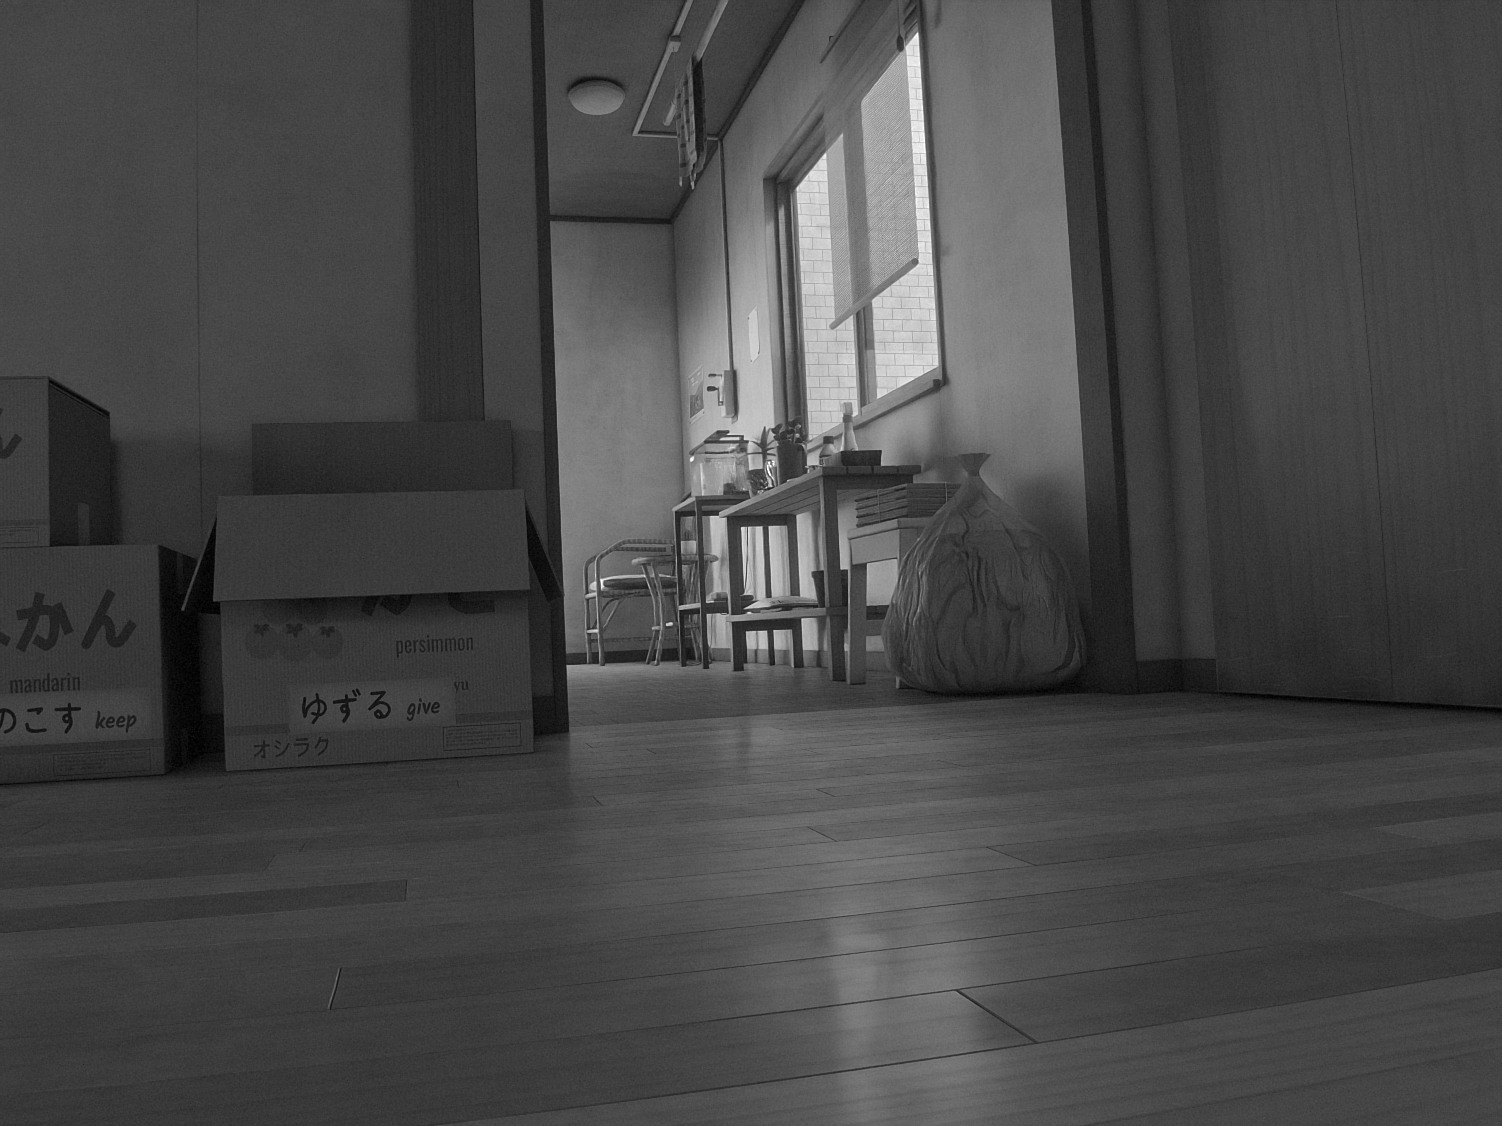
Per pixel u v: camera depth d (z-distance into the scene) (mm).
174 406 1946
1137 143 2381
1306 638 1929
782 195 5036
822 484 3443
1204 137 2133
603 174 6142
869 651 4025
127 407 1929
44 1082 454
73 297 1918
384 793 1319
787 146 4708
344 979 589
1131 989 517
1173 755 1329
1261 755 1286
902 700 2460
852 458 3446
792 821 1013
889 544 2945
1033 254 2855
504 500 1713
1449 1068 405
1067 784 1149
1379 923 596
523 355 2072
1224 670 2138
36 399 1593
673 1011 520
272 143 2005
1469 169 1581
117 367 1929
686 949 621
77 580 1585
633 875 817
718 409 5967
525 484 2061
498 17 2095
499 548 1683
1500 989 483
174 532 1936
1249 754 1300
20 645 1562
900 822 982
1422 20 1642
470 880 823
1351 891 666
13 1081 455
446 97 2066
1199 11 2128
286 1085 446
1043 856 815
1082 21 2364
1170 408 2349
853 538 3165
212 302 1969
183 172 1969
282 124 2011
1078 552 2706
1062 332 2739
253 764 1624
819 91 4322
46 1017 537
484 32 2087
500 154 2082
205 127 1981
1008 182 2962
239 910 752
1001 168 2994
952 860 817
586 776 1399
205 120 1981
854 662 3168
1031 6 2811
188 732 1788
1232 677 2116
